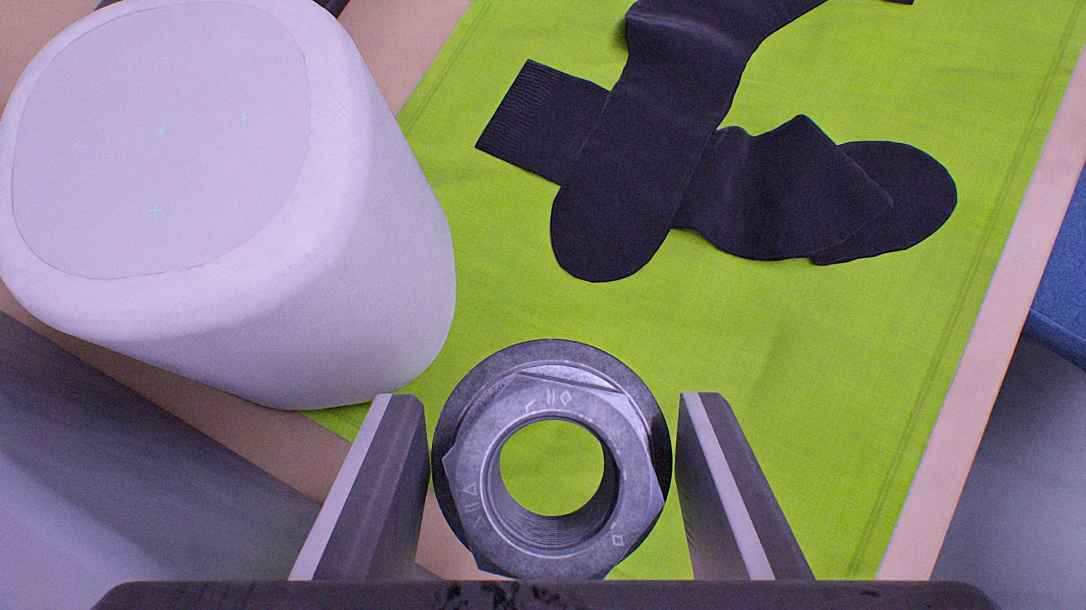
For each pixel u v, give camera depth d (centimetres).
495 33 45.3
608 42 44.2
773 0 43.6
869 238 38.4
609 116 42.0
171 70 25.8
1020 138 39.5
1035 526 100.0
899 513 34.3
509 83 44.1
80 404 28.8
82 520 17.4
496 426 12.1
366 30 46.6
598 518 12.4
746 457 11.7
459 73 44.7
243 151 24.5
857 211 37.7
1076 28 41.3
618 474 12.1
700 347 37.8
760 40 43.0
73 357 38.9
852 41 42.5
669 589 7.6
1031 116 39.9
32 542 16.9
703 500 11.9
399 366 34.9
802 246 37.7
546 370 14.1
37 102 26.0
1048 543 99.2
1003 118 40.0
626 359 38.0
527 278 40.0
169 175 24.5
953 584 7.6
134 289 23.3
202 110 25.2
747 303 38.2
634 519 12.0
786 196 38.4
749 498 10.7
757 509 10.4
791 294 38.1
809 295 38.0
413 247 30.7
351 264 25.5
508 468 36.8
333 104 24.9
